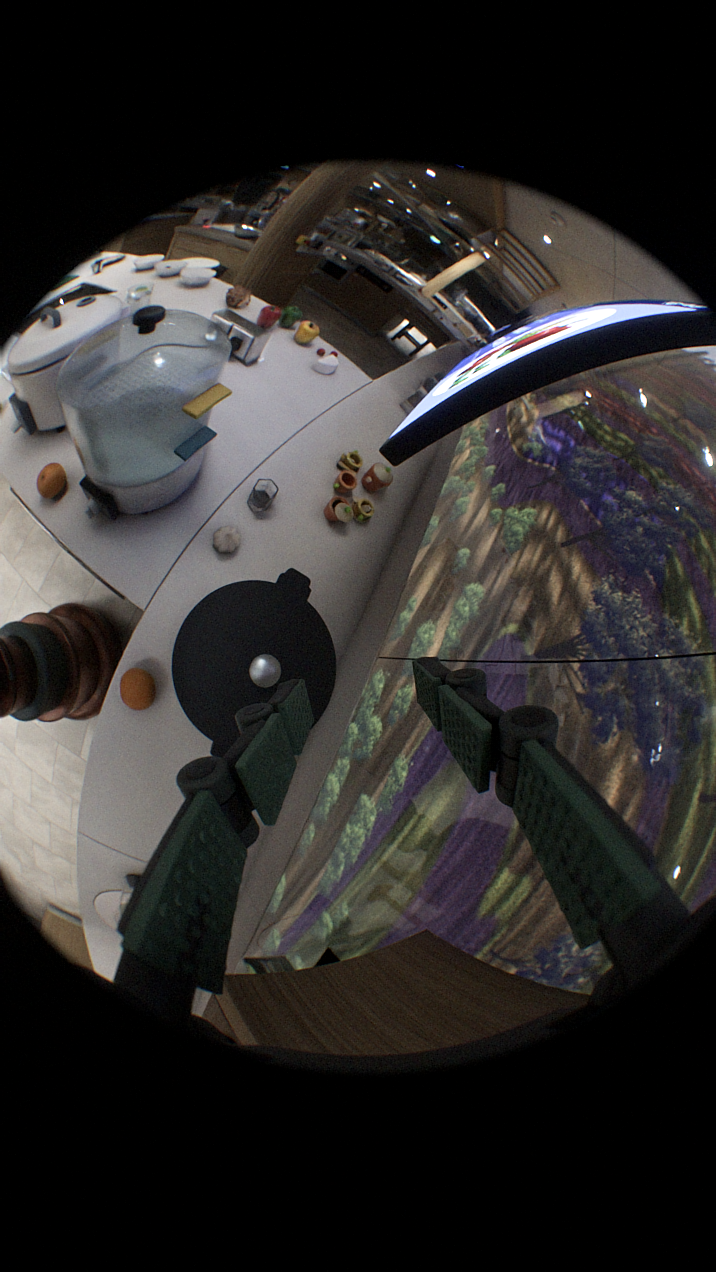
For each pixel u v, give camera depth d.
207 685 0.305
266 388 0.501
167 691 0.363
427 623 0.460
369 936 0.167
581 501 0.317
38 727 0.452
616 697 0.177
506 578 0.375
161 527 0.369
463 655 0.364
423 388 0.924
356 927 0.186
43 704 0.287
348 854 0.285
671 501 0.175
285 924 0.234
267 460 0.512
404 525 0.761
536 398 0.609
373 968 0.077
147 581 0.354
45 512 0.190
